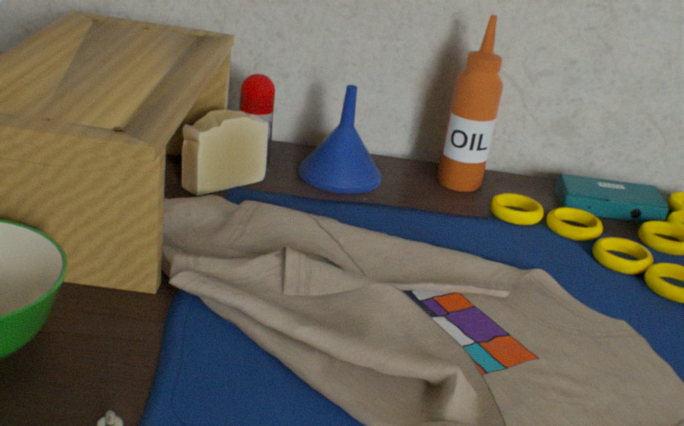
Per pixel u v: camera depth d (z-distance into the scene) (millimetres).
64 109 675
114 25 905
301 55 1023
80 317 666
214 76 922
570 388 657
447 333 675
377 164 1018
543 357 690
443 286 750
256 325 662
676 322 773
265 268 731
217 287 674
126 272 700
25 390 583
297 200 898
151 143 636
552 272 827
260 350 654
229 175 897
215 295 671
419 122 1053
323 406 602
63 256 610
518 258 844
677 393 670
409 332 681
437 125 1053
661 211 953
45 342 632
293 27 1008
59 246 621
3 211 680
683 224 972
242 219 813
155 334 658
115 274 701
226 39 913
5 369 600
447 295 758
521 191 999
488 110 933
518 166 1072
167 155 964
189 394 597
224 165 887
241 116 880
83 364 615
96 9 1013
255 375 626
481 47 922
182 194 880
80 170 660
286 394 610
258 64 1031
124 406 580
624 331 743
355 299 706
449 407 591
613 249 884
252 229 800
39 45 811
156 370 619
